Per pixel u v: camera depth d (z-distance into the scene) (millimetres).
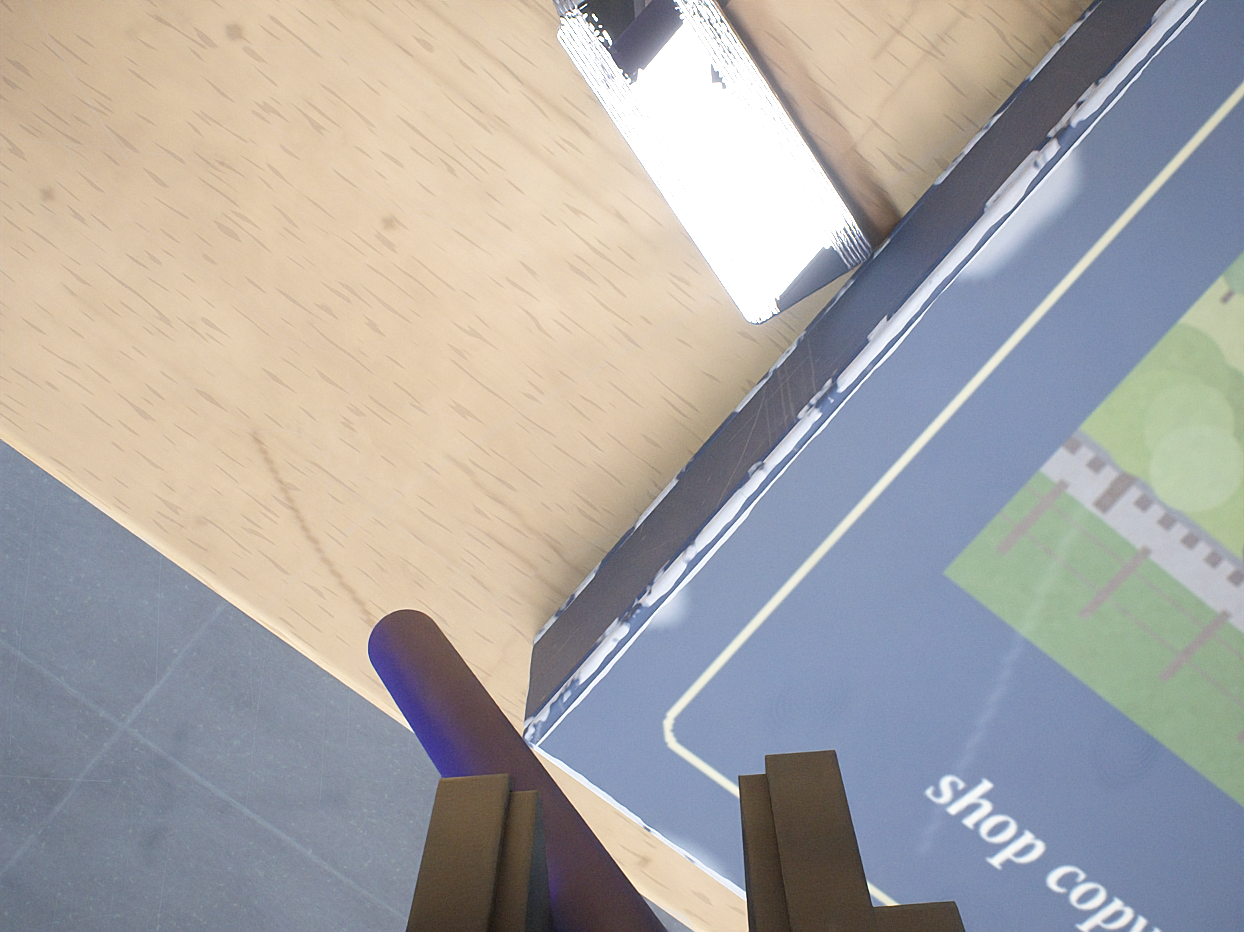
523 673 365
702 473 341
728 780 335
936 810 337
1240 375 313
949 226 317
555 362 347
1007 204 306
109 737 1249
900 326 311
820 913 148
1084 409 315
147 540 359
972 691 330
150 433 351
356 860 1275
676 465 353
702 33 325
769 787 171
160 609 1222
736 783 336
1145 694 330
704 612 326
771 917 151
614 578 345
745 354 347
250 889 1282
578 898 184
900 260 326
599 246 341
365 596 361
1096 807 337
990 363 313
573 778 372
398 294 344
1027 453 318
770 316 340
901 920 166
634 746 333
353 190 338
